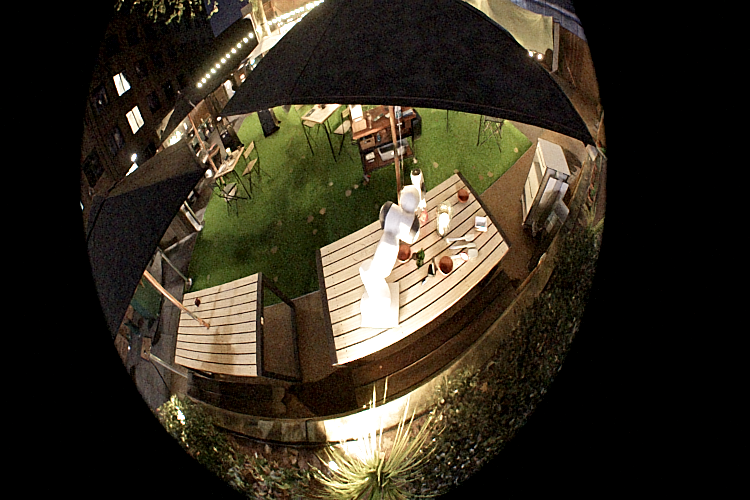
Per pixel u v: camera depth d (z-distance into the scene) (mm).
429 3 504
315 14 966
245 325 1276
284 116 6447
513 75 270
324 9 932
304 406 1240
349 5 775
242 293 1507
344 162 3621
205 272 2811
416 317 1022
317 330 1809
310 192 3379
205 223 3878
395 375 1007
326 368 1500
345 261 1479
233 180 4749
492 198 2033
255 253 2822
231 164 3512
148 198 458
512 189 1941
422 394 731
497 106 278
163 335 1838
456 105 333
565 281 435
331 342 1081
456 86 350
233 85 14171
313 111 3693
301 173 3843
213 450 358
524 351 449
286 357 1645
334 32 706
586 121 1437
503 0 3276
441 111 3720
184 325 1302
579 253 368
